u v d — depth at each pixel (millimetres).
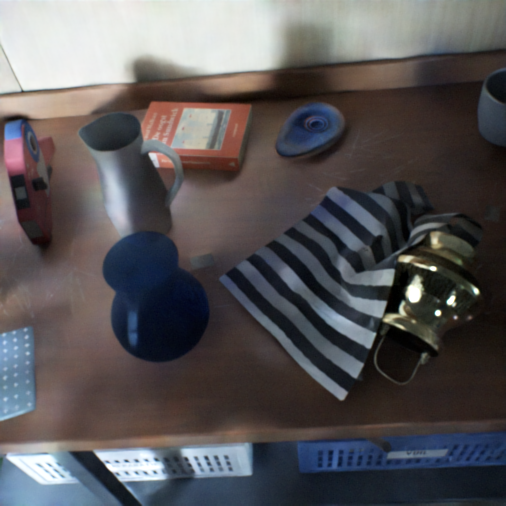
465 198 945
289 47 1089
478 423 715
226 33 1065
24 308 890
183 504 1370
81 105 1166
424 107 1099
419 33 1070
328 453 1287
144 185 854
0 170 1102
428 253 721
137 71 1127
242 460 1300
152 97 1153
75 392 791
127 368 807
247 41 1078
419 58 1099
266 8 1027
